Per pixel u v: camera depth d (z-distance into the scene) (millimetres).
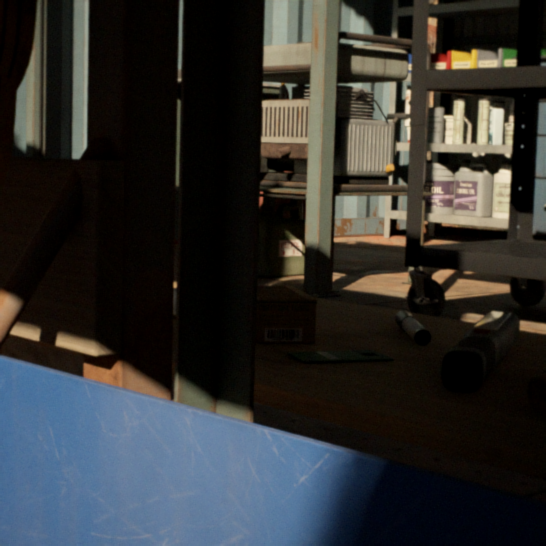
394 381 1017
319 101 3650
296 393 960
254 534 485
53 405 585
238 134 817
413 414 890
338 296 3736
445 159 6685
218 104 823
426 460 1772
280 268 4260
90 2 879
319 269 3702
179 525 519
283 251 4266
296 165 4071
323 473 455
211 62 815
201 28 806
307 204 3711
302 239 4325
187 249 817
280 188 4088
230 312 832
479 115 5972
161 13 867
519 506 391
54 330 891
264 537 481
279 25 5927
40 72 4881
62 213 846
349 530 447
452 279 4360
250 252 813
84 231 854
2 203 939
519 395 973
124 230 864
